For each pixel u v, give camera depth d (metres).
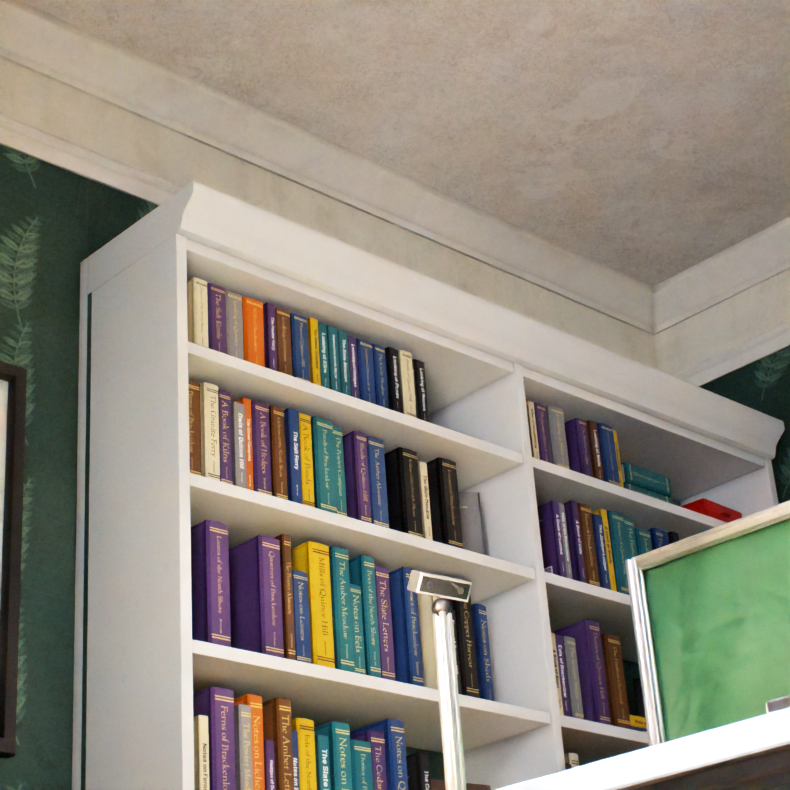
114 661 2.812
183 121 3.545
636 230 4.177
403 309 3.332
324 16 3.381
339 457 3.131
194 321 3.008
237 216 3.071
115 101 3.446
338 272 3.231
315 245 3.181
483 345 3.468
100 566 2.916
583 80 3.620
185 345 2.928
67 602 2.938
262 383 3.052
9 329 3.068
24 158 3.239
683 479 4.087
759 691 2.634
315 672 2.861
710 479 4.097
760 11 3.449
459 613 3.191
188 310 3.030
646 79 3.630
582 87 3.642
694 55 3.566
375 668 2.988
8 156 3.215
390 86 3.598
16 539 2.885
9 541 2.877
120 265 3.124
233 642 2.901
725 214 4.136
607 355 3.680
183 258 3.001
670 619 2.800
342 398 3.150
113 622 2.843
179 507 2.789
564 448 3.580
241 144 3.635
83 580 2.944
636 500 3.653
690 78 3.636
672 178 3.980
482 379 3.547
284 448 3.040
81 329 3.168
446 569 3.254
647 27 3.473
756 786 1.097
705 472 4.057
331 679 2.880
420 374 3.371
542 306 4.194
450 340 3.425
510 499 3.442
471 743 3.301
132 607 2.813
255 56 3.481
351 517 3.118
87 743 2.808
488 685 3.247
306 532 3.043
